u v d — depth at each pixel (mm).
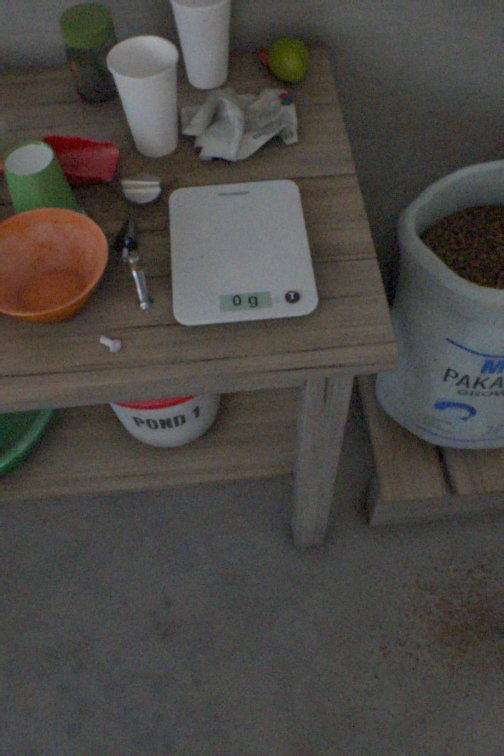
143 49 938
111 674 1368
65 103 1076
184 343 844
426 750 1284
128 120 968
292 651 1383
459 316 1039
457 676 1350
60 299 877
